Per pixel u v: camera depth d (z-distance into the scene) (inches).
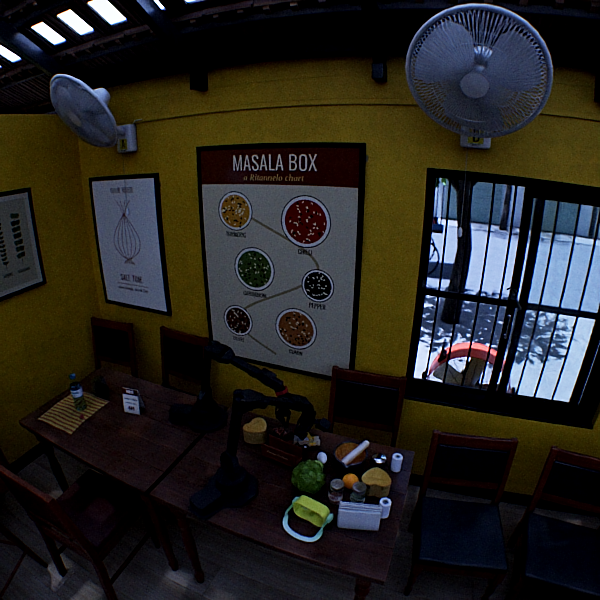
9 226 81.94
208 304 96.66
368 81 65.58
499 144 60.80
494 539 60.39
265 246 85.01
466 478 69.45
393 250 75.32
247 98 75.43
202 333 102.11
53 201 93.90
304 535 49.36
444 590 64.47
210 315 97.66
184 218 91.80
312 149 73.57
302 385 95.22
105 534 58.53
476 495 86.67
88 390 81.27
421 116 64.40
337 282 81.41
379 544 47.50
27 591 59.62
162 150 87.64
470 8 39.46
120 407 76.21
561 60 49.04
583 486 59.67
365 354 85.59
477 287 244.79
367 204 74.16
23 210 84.93
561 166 57.65
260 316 91.88
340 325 84.59
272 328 91.74
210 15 60.93
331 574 69.88
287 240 82.50
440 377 107.57
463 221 172.11
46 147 88.18
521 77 44.46
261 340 94.21
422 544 61.26
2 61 80.42
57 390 102.95
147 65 77.30
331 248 79.34
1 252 80.96
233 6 58.70
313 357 90.12
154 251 98.04
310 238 80.34
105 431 68.65
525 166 60.26
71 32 68.65
